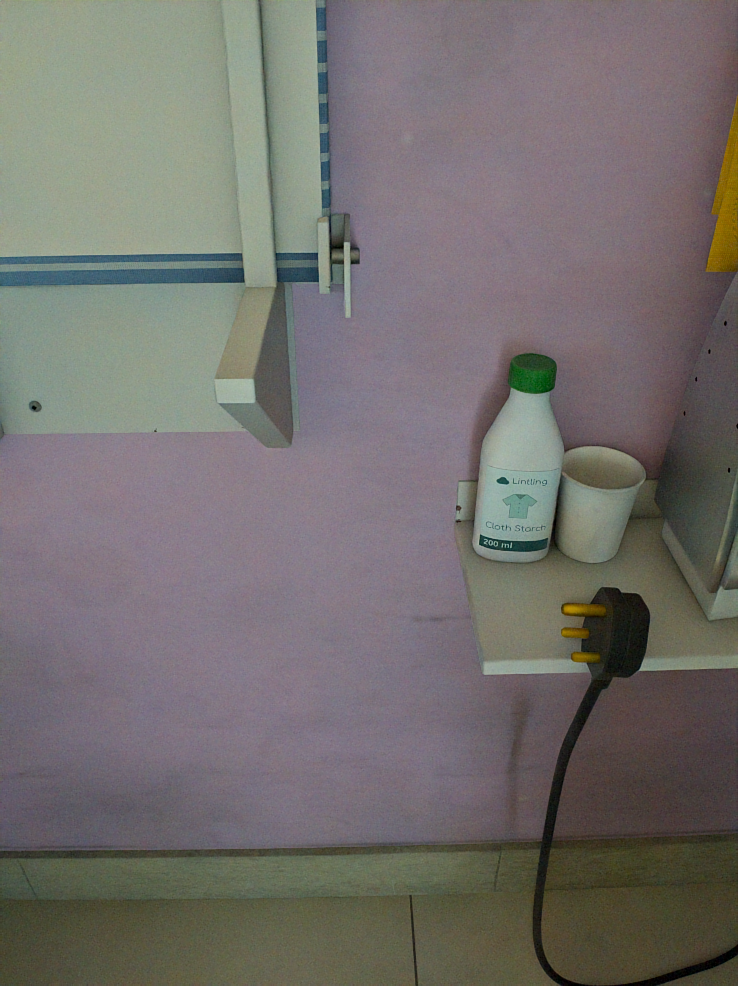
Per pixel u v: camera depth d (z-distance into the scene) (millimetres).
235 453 618
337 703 789
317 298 548
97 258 478
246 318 433
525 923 955
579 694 792
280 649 743
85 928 945
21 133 434
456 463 630
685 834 947
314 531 664
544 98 478
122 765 838
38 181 450
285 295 543
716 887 992
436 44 460
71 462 619
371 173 501
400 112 481
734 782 889
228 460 622
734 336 481
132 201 458
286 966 911
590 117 485
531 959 918
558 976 828
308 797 878
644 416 610
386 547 676
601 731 827
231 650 742
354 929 949
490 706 798
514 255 535
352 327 561
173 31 408
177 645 737
